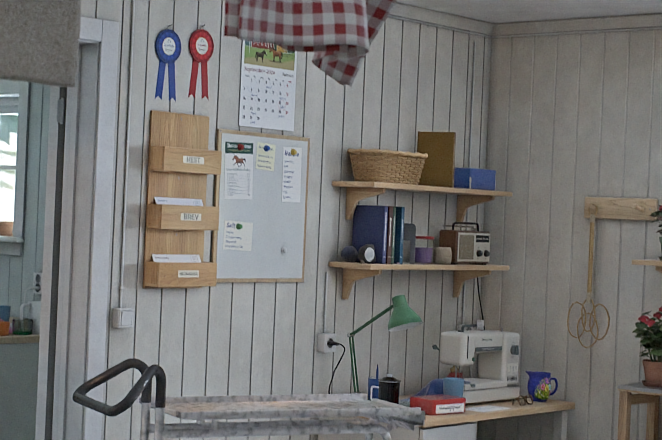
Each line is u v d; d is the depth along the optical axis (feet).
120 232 17.200
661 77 20.672
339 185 19.818
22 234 23.242
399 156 20.729
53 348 17.358
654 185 20.696
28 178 23.226
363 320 20.499
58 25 7.284
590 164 21.357
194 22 17.958
